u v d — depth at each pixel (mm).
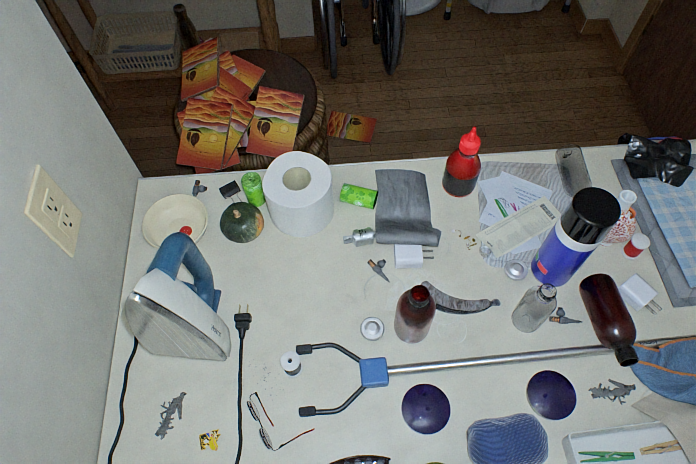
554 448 731
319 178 842
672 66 1964
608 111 2208
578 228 698
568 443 705
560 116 2197
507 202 924
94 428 732
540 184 943
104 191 821
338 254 882
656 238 884
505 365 788
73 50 1940
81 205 743
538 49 2393
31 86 638
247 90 1553
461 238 895
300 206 817
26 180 613
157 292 614
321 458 727
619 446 728
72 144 730
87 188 765
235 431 745
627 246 859
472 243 890
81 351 712
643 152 954
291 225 866
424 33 2450
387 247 887
